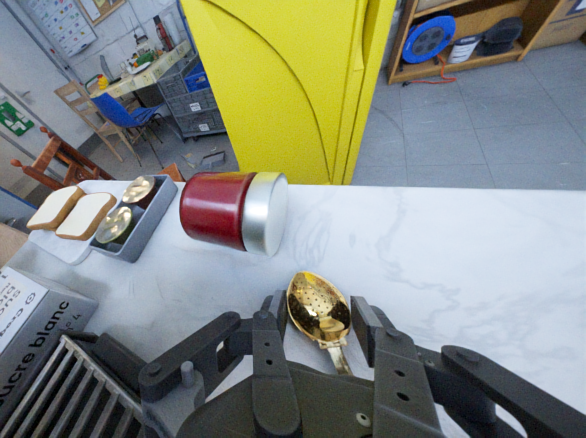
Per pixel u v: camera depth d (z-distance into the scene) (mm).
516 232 125
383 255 145
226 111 760
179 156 2142
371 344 90
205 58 625
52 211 333
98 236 235
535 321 102
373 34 567
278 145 888
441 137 1111
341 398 58
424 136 1155
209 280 187
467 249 129
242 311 160
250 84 687
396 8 1404
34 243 368
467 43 1233
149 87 2727
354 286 141
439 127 1153
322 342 120
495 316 108
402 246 144
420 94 1357
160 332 175
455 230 138
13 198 1102
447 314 116
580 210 120
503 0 1219
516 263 117
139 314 194
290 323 142
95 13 2172
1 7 2310
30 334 168
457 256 129
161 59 1865
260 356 70
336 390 60
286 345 136
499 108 1082
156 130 2865
